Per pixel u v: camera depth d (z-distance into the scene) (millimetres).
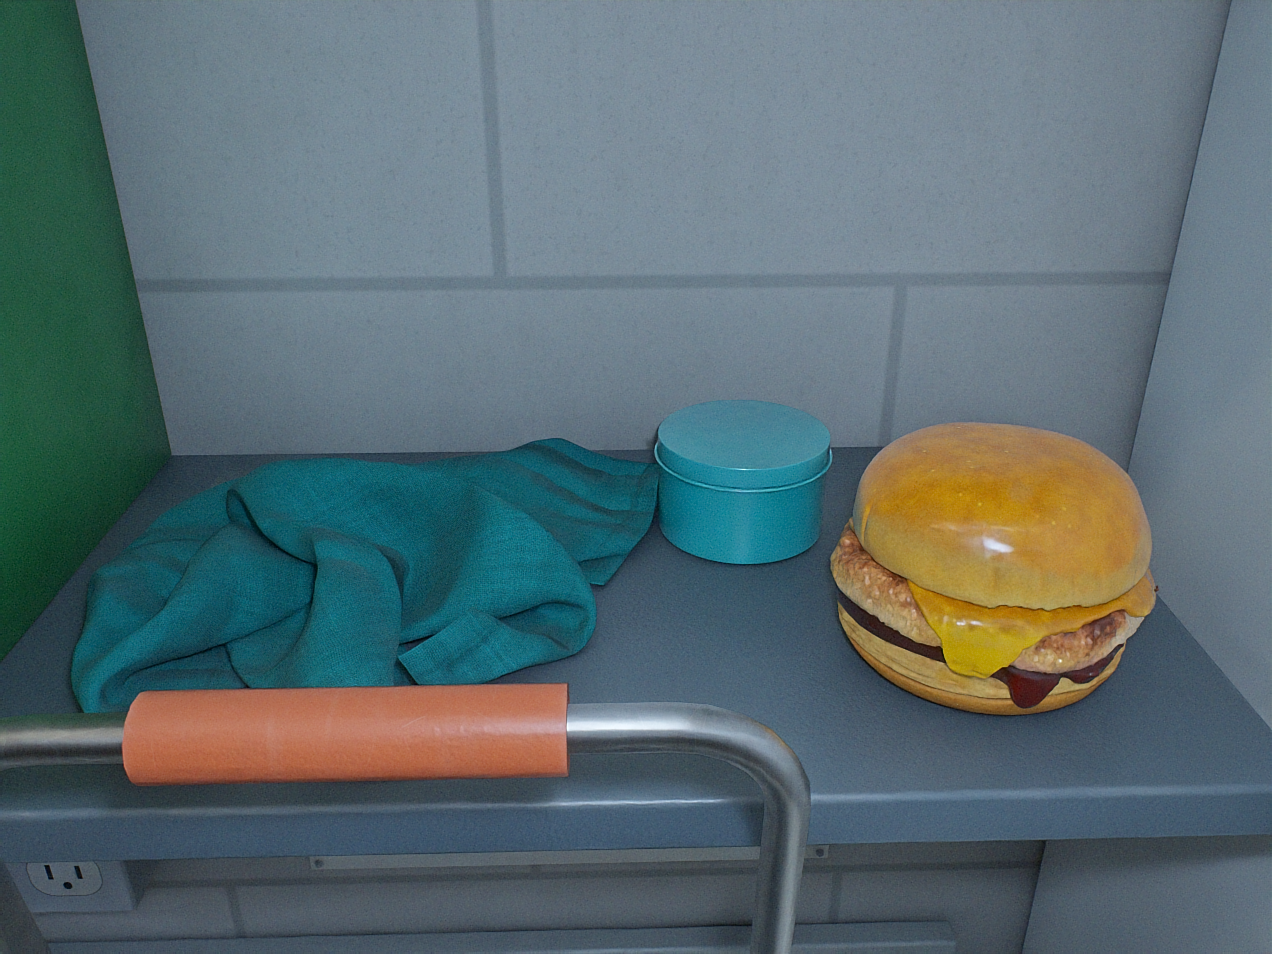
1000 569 347
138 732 245
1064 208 535
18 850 344
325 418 573
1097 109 515
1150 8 496
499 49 495
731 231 535
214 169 515
